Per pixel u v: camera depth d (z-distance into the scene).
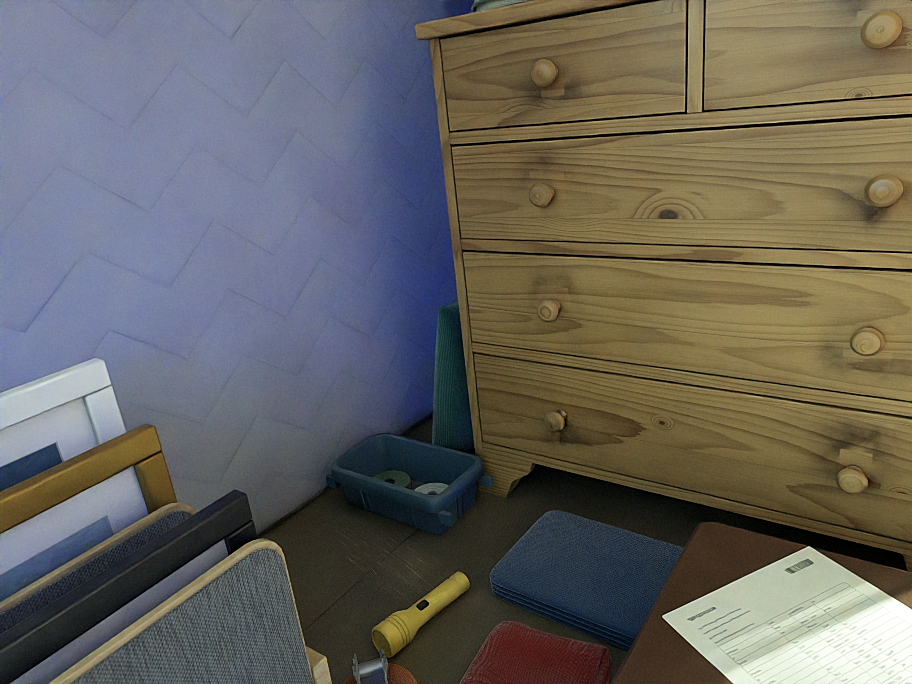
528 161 0.960
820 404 0.846
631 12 0.813
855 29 0.694
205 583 0.527
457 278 1.106
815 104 0.737
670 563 0.958
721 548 0.790
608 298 0.961
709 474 0.964
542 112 0.922
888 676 0.605
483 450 1.206
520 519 1.152
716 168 0.818
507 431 1.158
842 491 0.863
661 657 0.652
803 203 0.776
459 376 1.224
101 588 0.485
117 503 0.626
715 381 0.912
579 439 1.075
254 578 0.563
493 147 0.984
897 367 0.778
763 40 0.744
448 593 0.962
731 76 0.774
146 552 0.516
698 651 0.654
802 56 0.728
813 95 0.735
